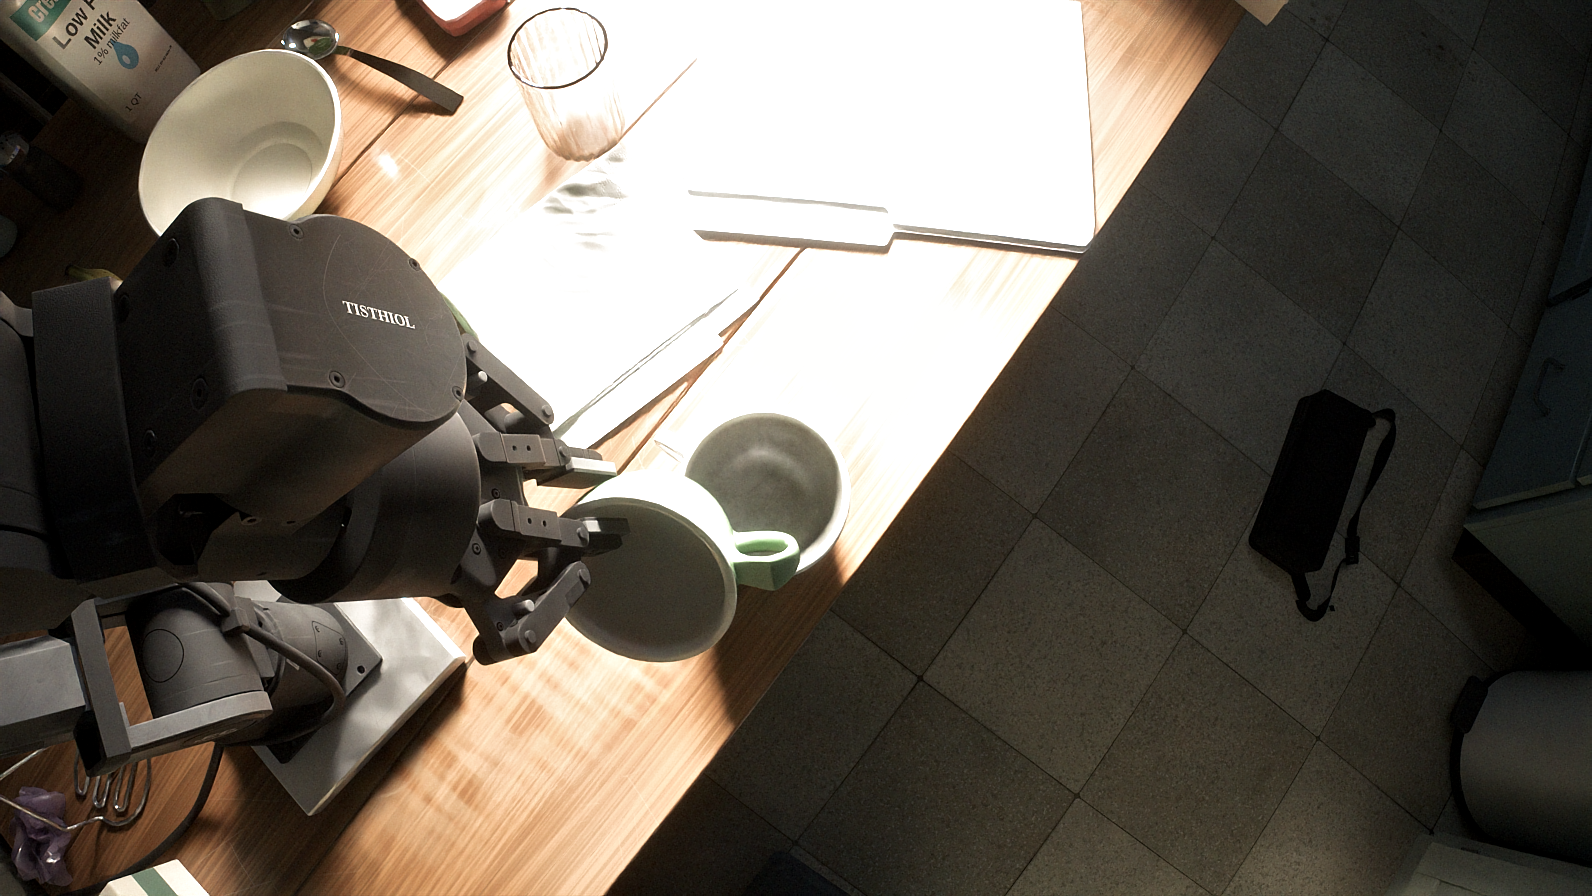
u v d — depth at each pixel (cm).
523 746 52.8
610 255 58.7
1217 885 119.1
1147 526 130.4
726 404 57.1
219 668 38.2
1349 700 124.3
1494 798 110.5
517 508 32.4
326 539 23.8
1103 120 61.3
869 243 58.8
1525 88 148.5
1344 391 134.6
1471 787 115.9
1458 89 147.8
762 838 121.8
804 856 121.2
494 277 58.2
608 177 59.4
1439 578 128.0
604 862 51.3
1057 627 127.5
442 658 52.0
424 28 63.5
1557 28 152.6
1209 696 125.0
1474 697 119.6
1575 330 112.1
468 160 60.9
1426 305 137.8
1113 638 127.0
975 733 124.5
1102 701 125.2
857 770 123.6
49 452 15.3
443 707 53.3
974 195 59.3
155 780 52.1
